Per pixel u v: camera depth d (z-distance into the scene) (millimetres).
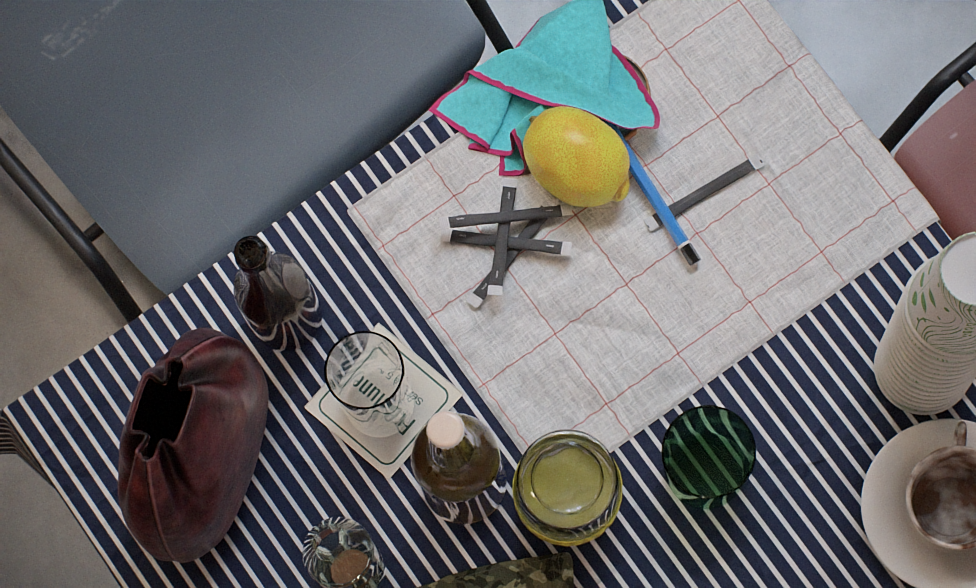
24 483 2903
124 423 2156
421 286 2172
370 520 2128
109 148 2516
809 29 2990
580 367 2150
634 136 2194
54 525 2890
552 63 2201
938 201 2469
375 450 2139
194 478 1972
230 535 2130
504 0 3013
